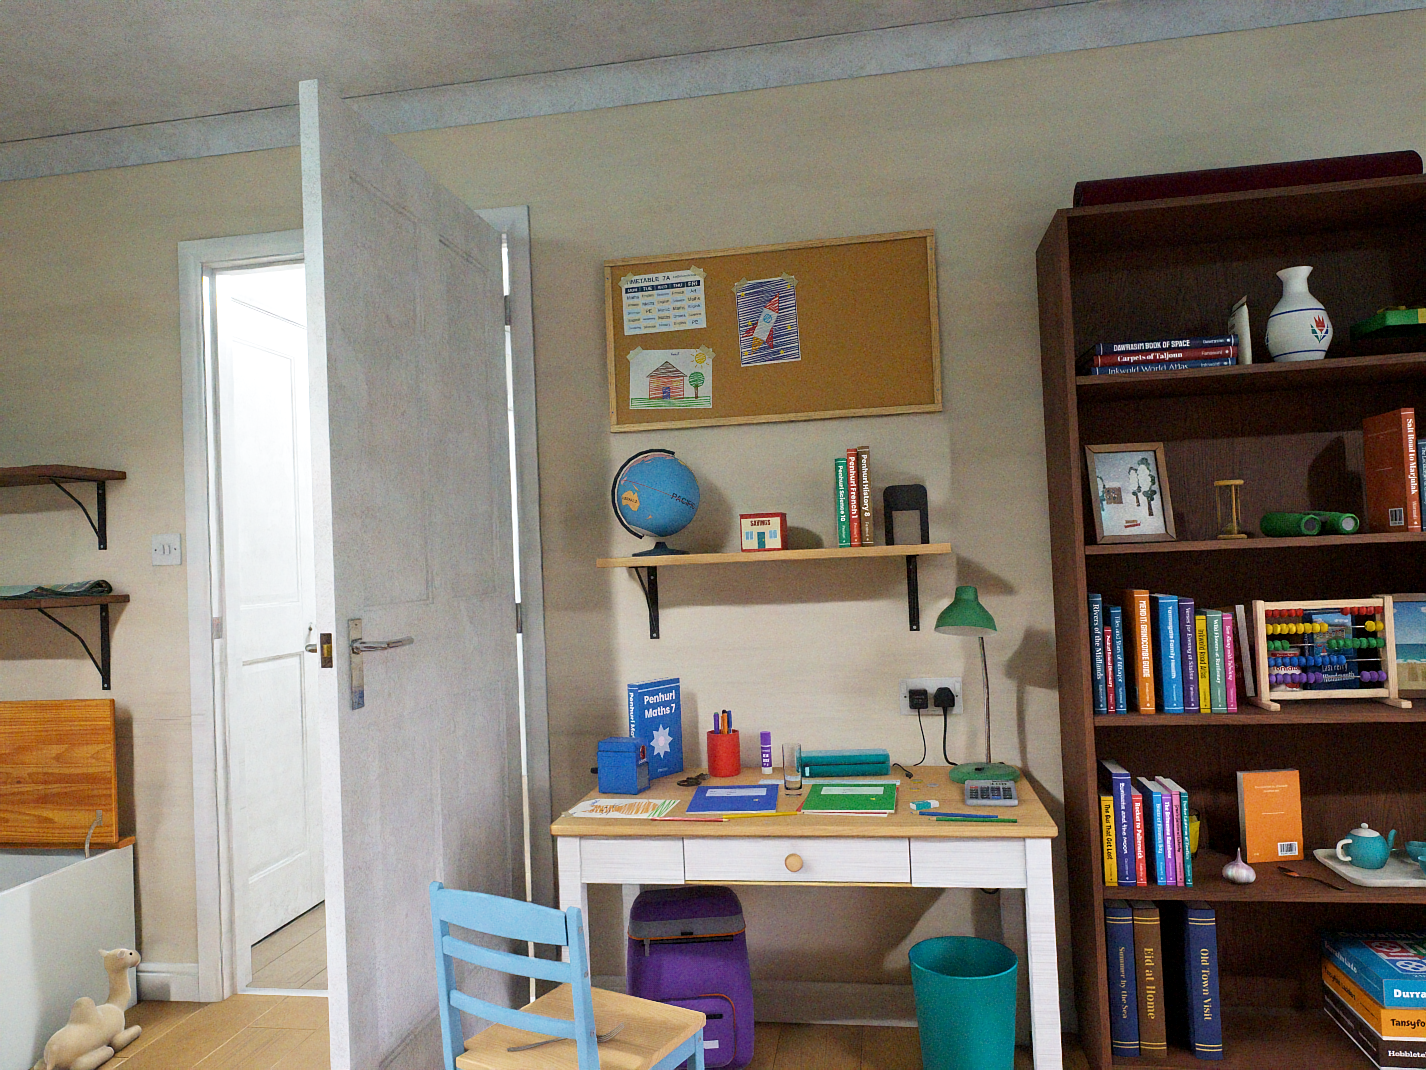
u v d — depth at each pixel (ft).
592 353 8.449
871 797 6.755
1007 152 7.905
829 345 8.080
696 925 7.238
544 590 8.480
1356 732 7.324
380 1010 6.033
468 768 7.416
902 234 7.976
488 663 7.853
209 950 8.886
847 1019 7.938
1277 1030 7.023
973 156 7.949
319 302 5.738
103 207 9.270
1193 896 6.592
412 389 6.804
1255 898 6.529
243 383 10.430
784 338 8.137
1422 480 6.533
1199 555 7.529
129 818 9.103
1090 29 7.772
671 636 8.287
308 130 5.770
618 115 8.450
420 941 6.545
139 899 9.070
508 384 17.975
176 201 9.143
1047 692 7.776
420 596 6.829
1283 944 7.380
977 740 7.858
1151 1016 6.730
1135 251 7.648
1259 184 6.877
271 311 10.898
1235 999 7.428
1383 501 6.862
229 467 9.262
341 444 5.841
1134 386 6.956
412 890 6.469
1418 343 7.304
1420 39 7.419
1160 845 6.745
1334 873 6.822
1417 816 7.246
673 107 8.371
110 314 9.236
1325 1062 6.571
